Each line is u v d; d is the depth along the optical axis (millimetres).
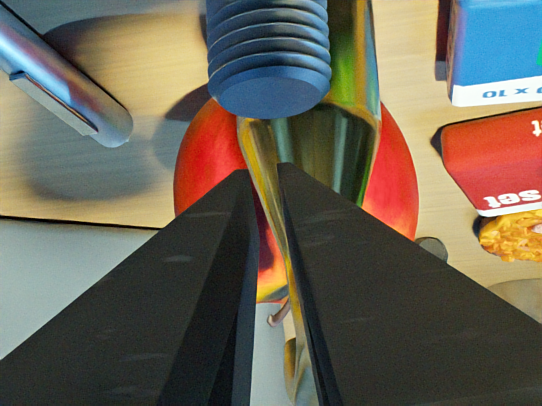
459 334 94
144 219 454
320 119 238
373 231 115
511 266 513
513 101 320
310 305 112
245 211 135
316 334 110
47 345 105
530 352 90
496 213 399
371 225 117
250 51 189
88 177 413
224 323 120
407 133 377
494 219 439
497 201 388
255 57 187
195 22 308
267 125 242
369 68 247
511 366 88
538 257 471
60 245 445
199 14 304
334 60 242
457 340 93
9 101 354
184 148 330
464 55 295
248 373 131
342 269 109
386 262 109
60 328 108
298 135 238
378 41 318
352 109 240
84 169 405
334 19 245
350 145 239
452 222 458
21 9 302
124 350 102
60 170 406
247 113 200
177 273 115
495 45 290
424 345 94
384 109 328
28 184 419
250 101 196
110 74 337
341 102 239
